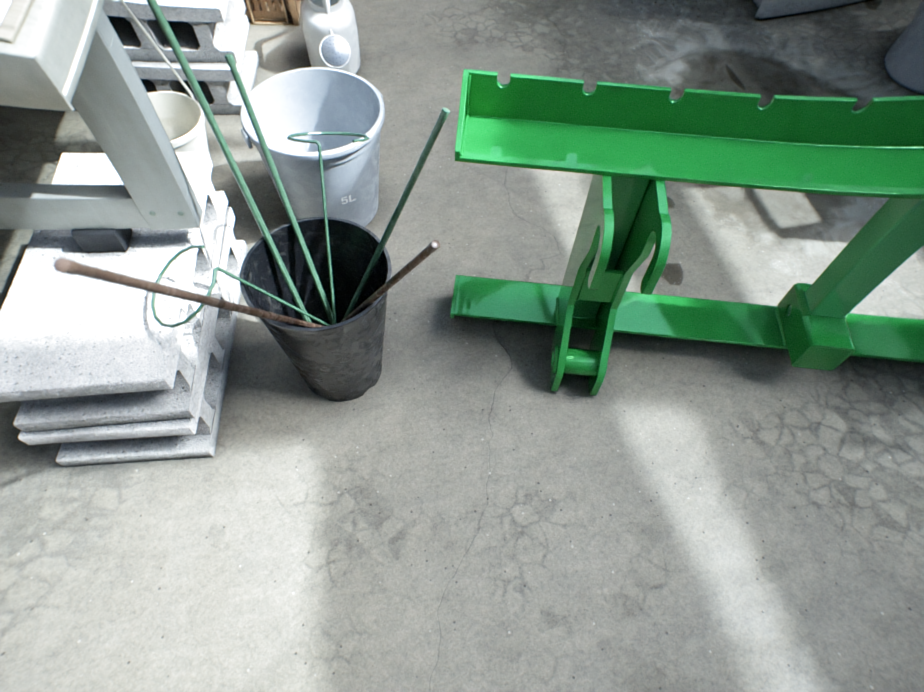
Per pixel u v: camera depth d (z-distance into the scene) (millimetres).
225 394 882
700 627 734
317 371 783
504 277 1026
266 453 834
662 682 701
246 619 719
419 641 713
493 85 665
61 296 723
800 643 731
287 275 776
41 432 734
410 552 768
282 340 722
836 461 862
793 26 1485
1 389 654
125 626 713
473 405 887
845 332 839
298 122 1050
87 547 759
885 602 764
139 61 1147
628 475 837
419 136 1222
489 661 704
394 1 1498
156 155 650
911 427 897
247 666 693
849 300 820
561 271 1038
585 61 1388
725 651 721
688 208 1135
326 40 1052
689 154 675
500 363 930
